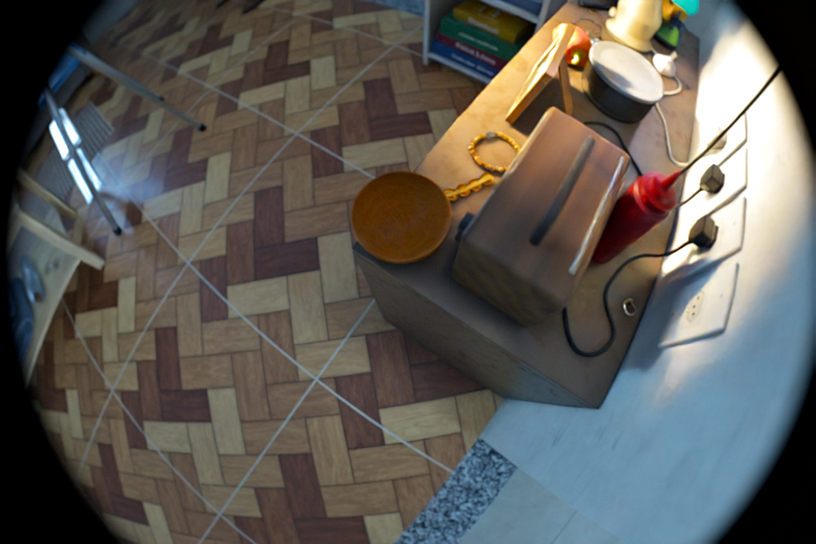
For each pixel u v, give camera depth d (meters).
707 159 0.444
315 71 1.319
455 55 1.206
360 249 0.484
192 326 0.997
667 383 0.306
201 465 0.858
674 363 0.315
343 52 1.355
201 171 1.173
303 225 1.103
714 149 0.411
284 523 0.817
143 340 0.974
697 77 0.640
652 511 0.197
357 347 0.991
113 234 1.096
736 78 0.408
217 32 1.465
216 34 1.459
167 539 0.746
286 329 1.003
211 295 1.030
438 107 1.250
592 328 0.451
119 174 1.186
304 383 0.957
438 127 1.220
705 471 0.173
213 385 0.943
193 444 0.879
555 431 0.507
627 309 0.459
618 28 0.632
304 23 1.441
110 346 0.959
